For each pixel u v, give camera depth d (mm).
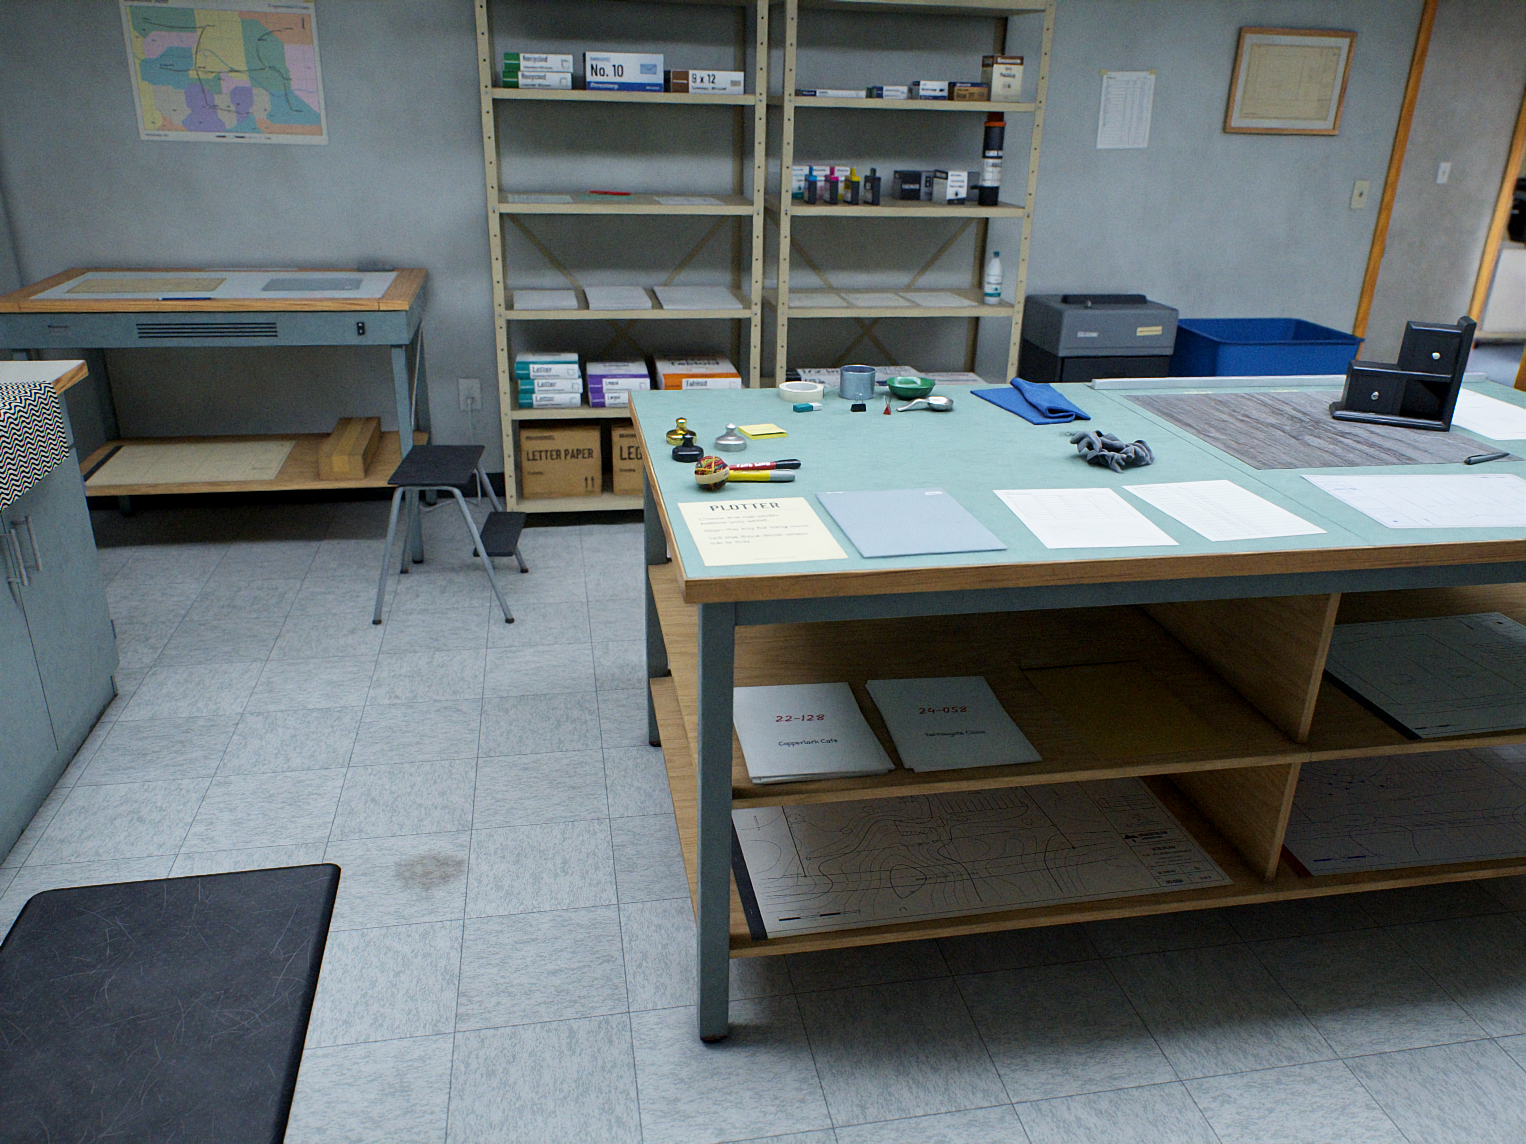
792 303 4242
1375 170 4828
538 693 3181
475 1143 1831
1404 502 2055
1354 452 2341
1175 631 2448
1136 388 2801
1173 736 2063
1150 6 4410
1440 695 2241
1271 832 2146
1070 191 4626
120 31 3835
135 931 2240
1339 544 1852
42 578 2637
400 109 4075
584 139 4223
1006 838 2280
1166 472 2183
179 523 4299
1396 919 2396
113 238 4064
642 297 4160
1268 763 2027
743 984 2172
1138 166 4638
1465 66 6412
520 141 4186
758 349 4167
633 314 4041
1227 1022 2115
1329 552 1838
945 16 4289
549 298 4101
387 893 2386
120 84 3892
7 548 2476
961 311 4255
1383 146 4795
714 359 4477
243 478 3863
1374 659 2379
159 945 2206
